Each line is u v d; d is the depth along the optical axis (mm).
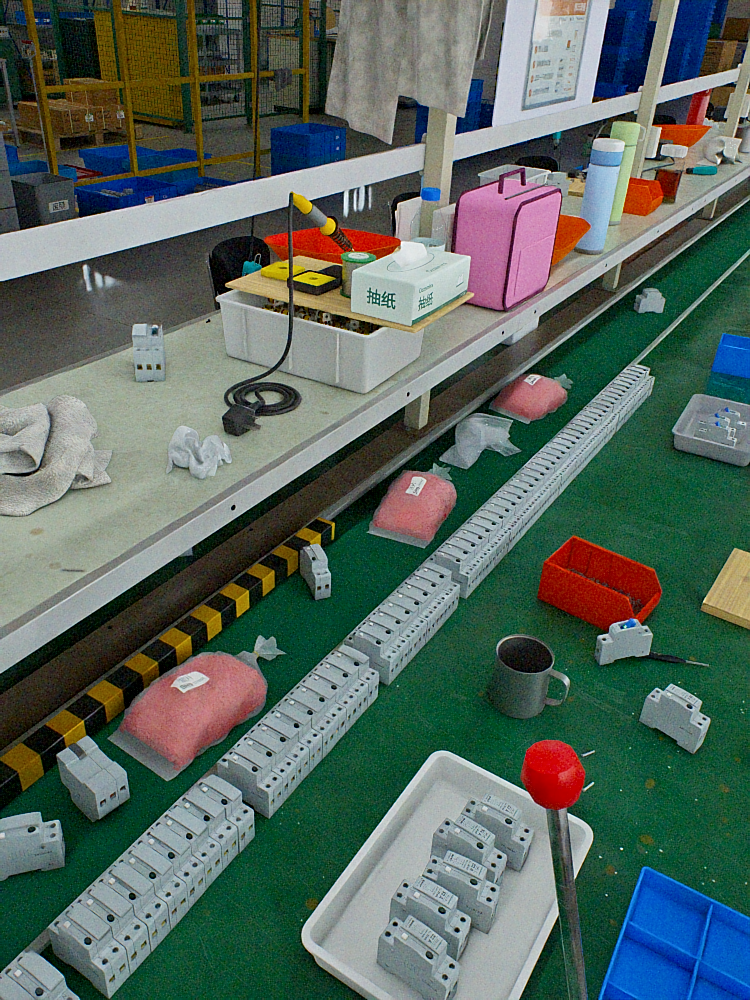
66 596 806
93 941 807
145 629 1263
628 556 1513
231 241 2953
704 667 1272
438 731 1135
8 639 758
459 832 923
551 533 1565
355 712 1132
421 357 1373
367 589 1392
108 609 1317
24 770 1011
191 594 1339
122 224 1031
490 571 1451
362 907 912
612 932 908
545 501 1617
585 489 1710
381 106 1516
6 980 772
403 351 1304
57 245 963
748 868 984
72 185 5404
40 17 10506
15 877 929
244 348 1298
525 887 942
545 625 1336
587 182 1899
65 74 10277
